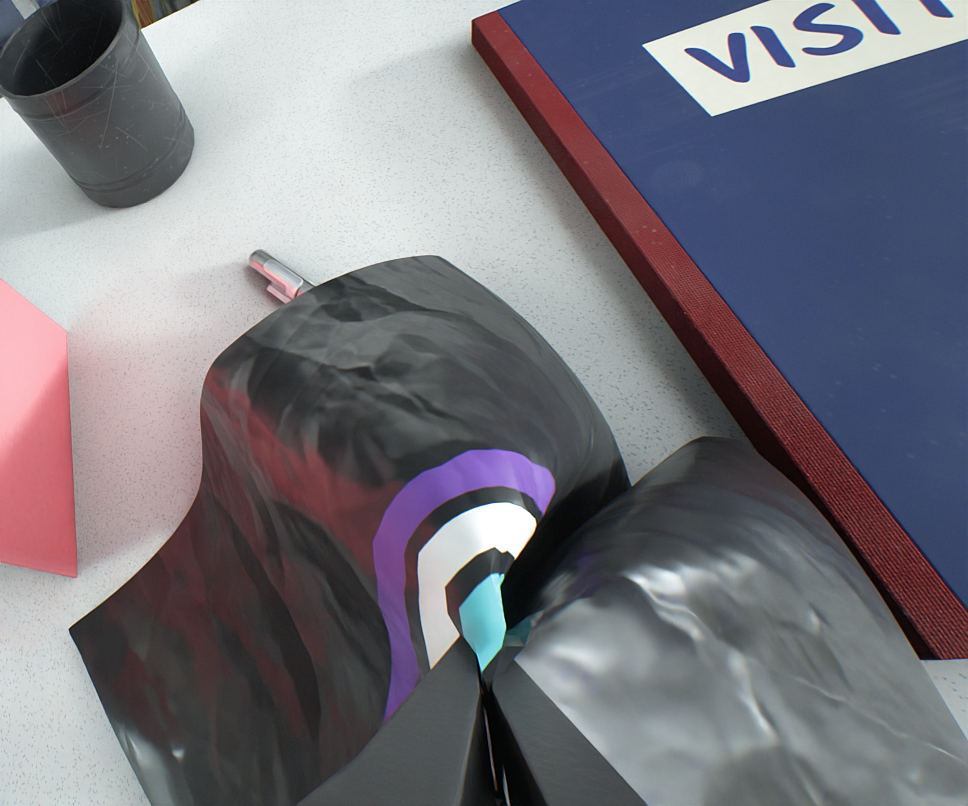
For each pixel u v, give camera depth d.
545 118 0.254
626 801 0.059
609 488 0.169
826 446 0.168
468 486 0.109
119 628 0.231
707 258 0.203
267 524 0.188
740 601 0.109
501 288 0.242
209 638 0.208
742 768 0.098
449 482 0.111
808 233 0.194
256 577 0.197
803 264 0.191
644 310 0.217
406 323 0.182
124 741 0.203
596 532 0.126
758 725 0.101
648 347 0.210
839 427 0.169
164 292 0.316
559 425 0.142
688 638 0.100
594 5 0.271
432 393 0.141
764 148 0.212
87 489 0.278
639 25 0.257
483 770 0.074
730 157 0.215
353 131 0.315
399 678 0.120
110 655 0.224
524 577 0.160
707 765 0.096
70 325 0.334
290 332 0.211
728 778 0.096
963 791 0.112
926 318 0.172
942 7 0.210
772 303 0.189
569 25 0.272
